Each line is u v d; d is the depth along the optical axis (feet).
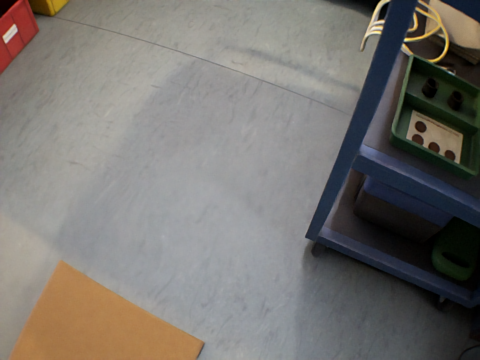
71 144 4.018
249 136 4.032
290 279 3.384
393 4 1.194
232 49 4.587
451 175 1.961
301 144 3.987
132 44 4.664
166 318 3.238
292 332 3.178
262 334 3.175
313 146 3.977
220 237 3.561
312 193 3.746
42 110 4.239
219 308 3.278
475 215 1.875
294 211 3.666
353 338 3.137
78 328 3.150
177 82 4.363
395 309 3.233
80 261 3.455
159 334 3.126
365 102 1.660
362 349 3.089
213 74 4.409
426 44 2.420
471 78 2.296
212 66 4.465
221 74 4.408
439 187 1.931
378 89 1.561
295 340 3.147
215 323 3.220
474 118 2.123
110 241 3.544
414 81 2.241
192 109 4.190
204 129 4.074
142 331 3.136
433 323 3.151
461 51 2.352
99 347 3.082
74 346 3.076
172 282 3.379
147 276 3.401
